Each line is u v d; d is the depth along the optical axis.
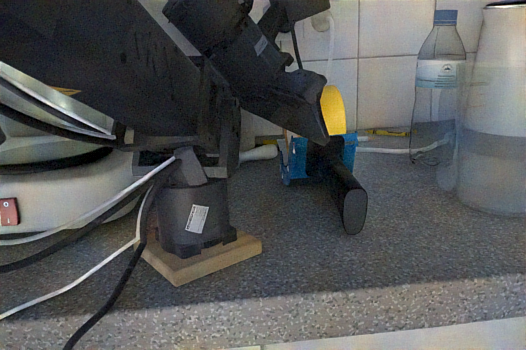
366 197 0.389
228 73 0.406
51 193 0.410
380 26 0.829
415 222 0.427
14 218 0.406
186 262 0.342
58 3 0.152
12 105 0.225
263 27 0.407
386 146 0.731
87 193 0.416
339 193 0.398
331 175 0.424
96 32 0.185
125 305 0.312
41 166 0.447
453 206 0.462
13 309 0.306
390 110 0.877
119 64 0.205
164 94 0.254
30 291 0.336
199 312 0.310
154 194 0.330
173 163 0.333
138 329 0.309
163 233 0.358
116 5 0.201
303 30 0.775
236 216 0.463
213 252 0.356
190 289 0.328
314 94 0.368
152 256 0.358
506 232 0.396
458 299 0.327
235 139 0.362
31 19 0.141
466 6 0.833
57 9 0.152
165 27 0.794
